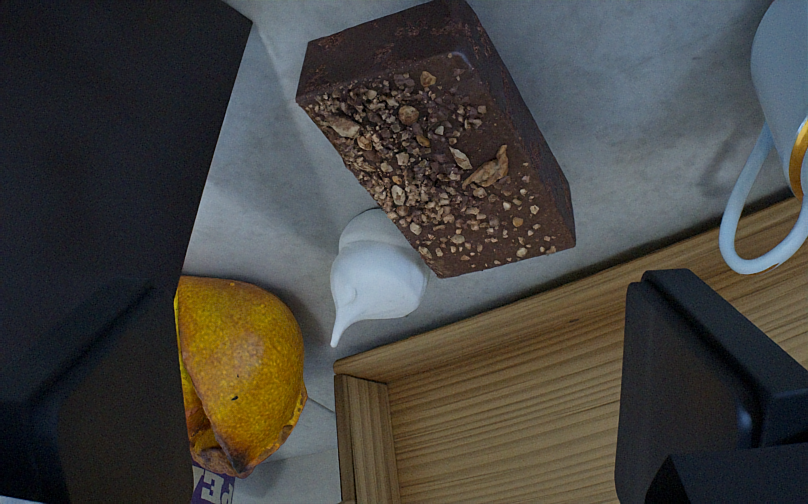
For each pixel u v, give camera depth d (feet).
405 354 1.304
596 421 1.188
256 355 1.164
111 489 0.229
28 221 0.597
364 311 1.065
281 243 1.208
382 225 1.093
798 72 0.743
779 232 1.057
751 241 1.069
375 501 1.268
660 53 0.918
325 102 0.857
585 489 1.150
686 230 1.148
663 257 1.103
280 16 0.906
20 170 0.613
